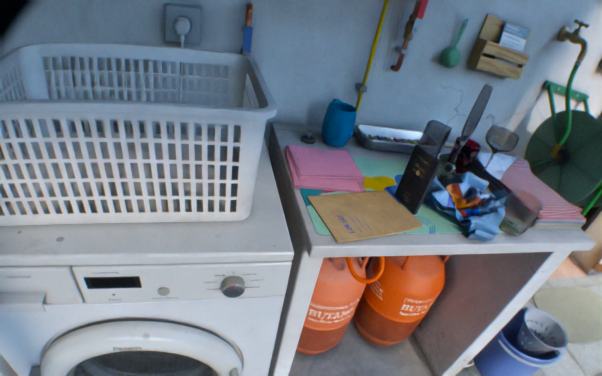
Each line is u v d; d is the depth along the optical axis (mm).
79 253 477
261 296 642
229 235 578
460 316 1262
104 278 515
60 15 655
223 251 546
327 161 824
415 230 690
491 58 985
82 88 644
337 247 602
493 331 1165
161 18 730
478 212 747
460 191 793
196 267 548
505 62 974
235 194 670
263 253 564
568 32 949
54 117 393
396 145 974
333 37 857
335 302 1097
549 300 1961
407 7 841
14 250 451
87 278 506
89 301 542
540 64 1039
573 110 1031
